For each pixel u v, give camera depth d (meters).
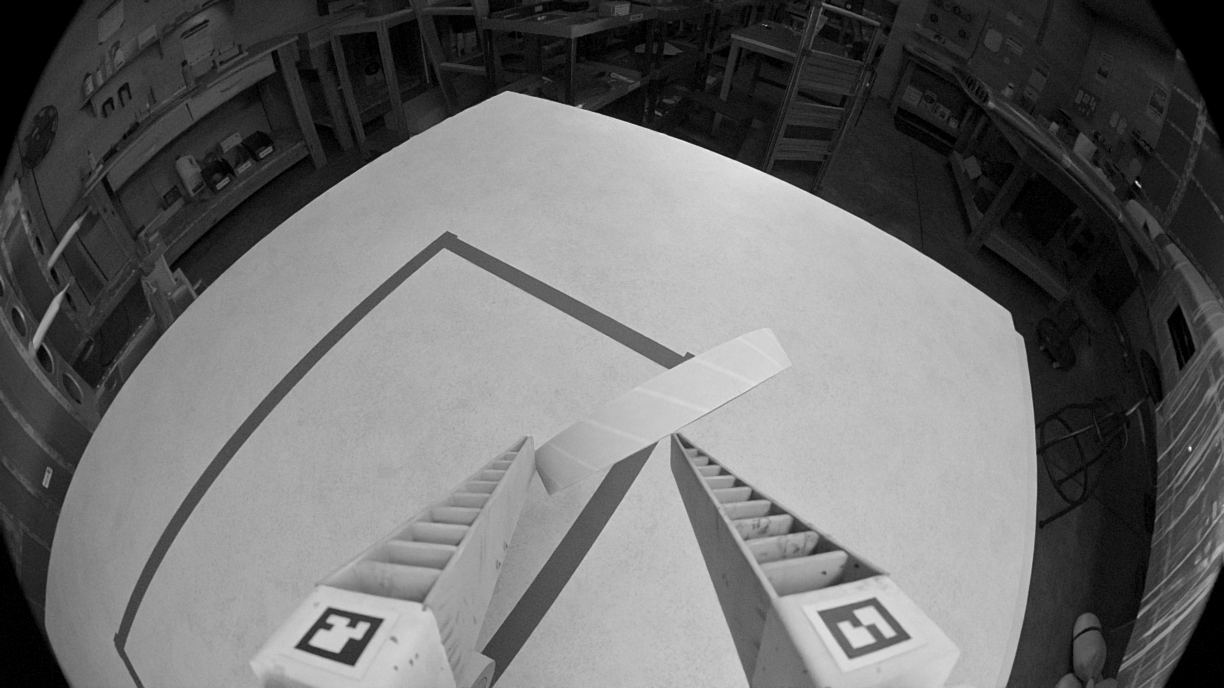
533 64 1.748
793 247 0.628
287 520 0.329
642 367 0.473
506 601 0.321
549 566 0.343
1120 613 0.701
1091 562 0.952
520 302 0.515
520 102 0.879
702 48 2.154
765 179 0.746
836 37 5.073
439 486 0.375
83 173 0.757
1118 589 0.801
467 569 0.075
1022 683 0.716
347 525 0.339
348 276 0.522
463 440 0.405
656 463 0.409
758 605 0.062
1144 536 0.929
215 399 0.389
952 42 2.940
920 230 2.189
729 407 0.452
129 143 0.828
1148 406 1.457
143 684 0.134
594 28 1.204
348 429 0.396
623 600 0.331
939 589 0.333
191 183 1.560
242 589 0.275
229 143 1.696
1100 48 1.691
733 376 0.137
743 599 0.070
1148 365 0.622
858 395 0.474
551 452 0.151
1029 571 0.333
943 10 2.705
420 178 0.669
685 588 0.340
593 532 0.365
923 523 0.379
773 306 0.547
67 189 0.653
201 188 1.649
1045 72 3.110
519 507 0.129
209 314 0.463
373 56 2.306
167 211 1.463
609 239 0.596
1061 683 0.597
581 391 0.450
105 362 1.138
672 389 0.133
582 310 0.514
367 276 0.524
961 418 0.464
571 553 0.352
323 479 0.361
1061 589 0.915
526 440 0.155
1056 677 0.665
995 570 0.338
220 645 0.230
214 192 1.605
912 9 2.952
